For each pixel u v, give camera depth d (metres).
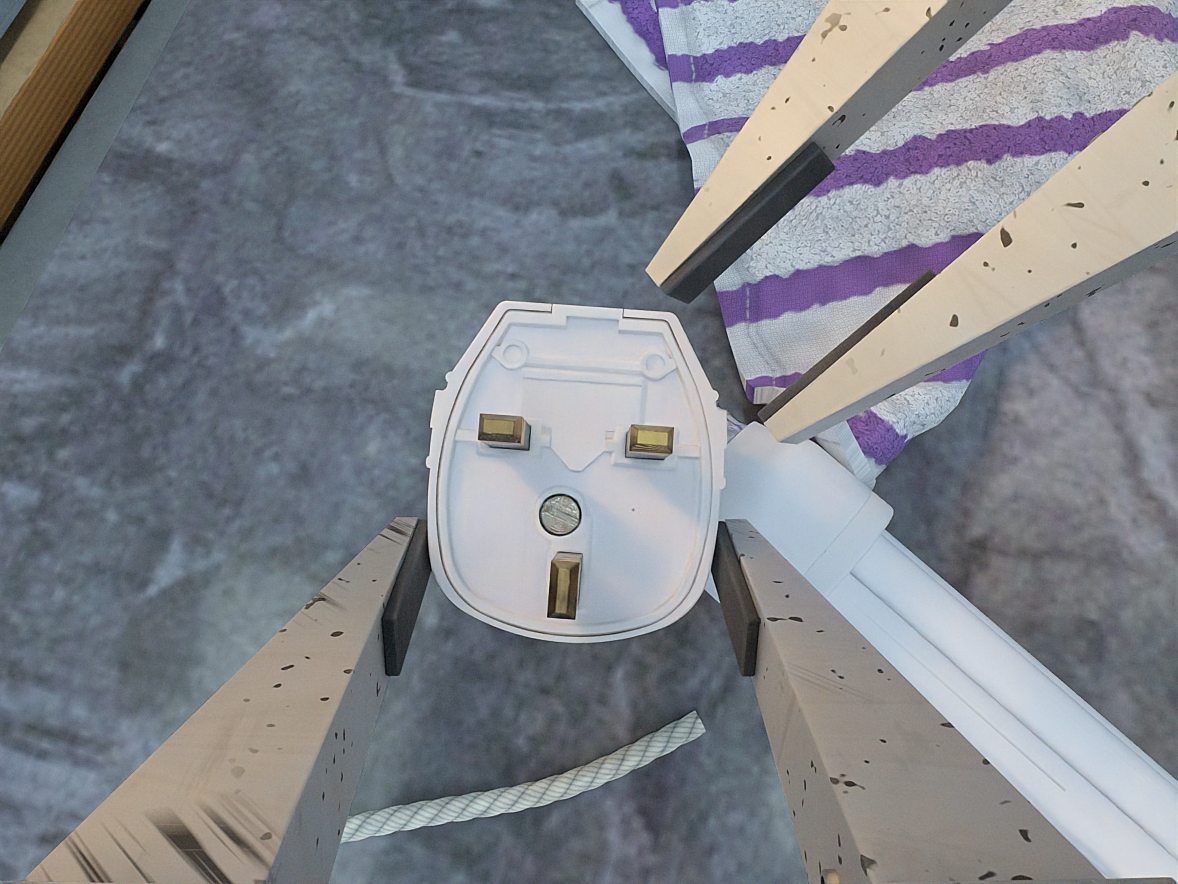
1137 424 0.225
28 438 0.240
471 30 0.276
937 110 0.231
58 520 0.233
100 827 0.083
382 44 0.277
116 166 0.267
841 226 0.225
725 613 0.142
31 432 0.241
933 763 0.093
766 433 0.195
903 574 0.183
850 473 0.194
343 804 0.104
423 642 0.218
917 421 0.213
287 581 0.224
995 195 0.221
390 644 0.126
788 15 0.262
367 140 0.265
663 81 0.261
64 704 0.217
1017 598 0.213
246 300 0.250
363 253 0.253
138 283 0.254
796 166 0.136
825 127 0.134
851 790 0.089
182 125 0.271
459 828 0.204
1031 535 0.218
